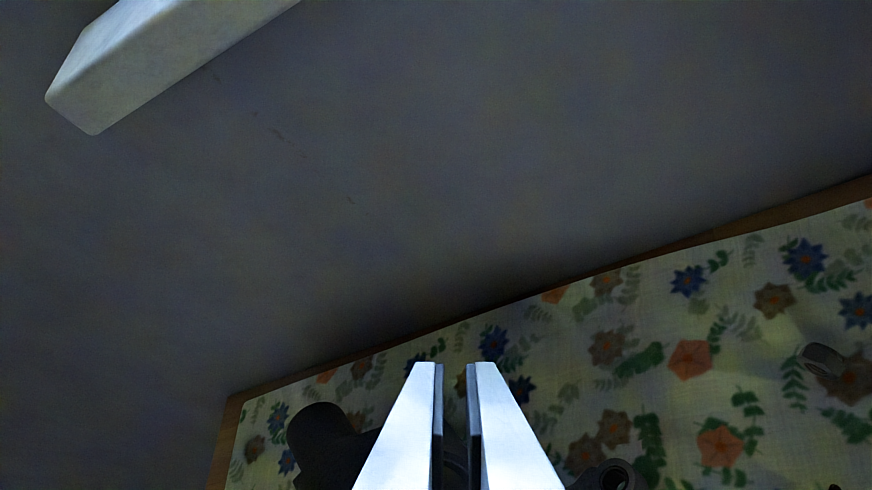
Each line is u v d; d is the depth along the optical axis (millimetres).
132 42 266
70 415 623
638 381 378
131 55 270
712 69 326
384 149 371
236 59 331
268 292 472
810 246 365
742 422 336
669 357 376
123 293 479
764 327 355
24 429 649
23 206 415
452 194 395
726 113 345
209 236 430
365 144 369
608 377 390
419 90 341
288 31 319
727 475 327
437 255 436
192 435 646
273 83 341
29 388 588
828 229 364
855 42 313
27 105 357
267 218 416
